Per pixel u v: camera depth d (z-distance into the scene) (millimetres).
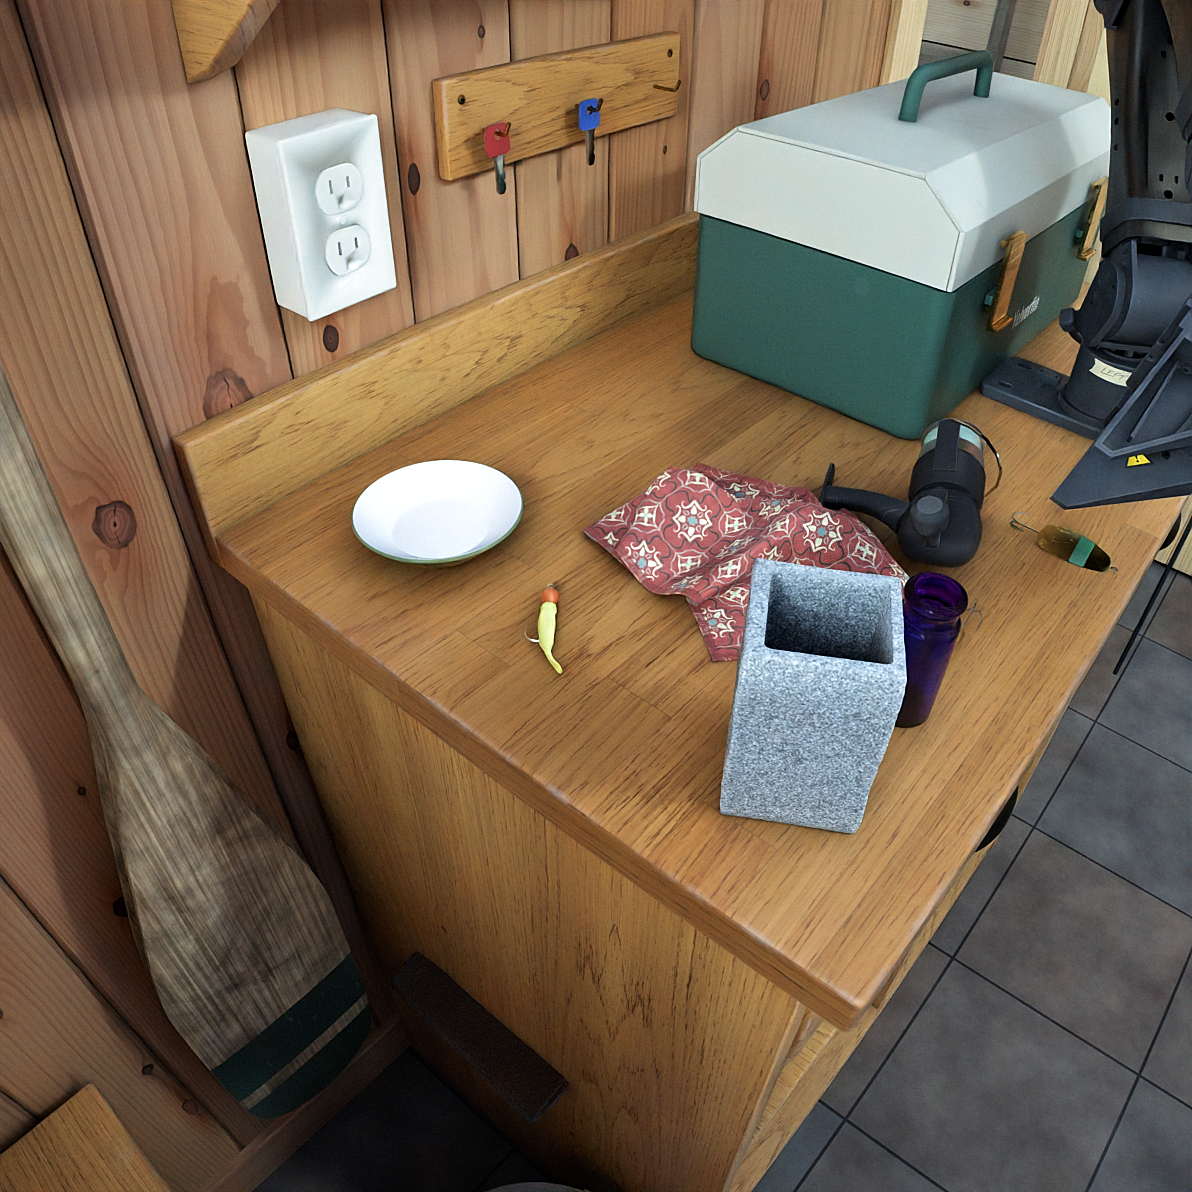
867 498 614
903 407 691
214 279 547
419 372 689
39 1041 705
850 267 658
